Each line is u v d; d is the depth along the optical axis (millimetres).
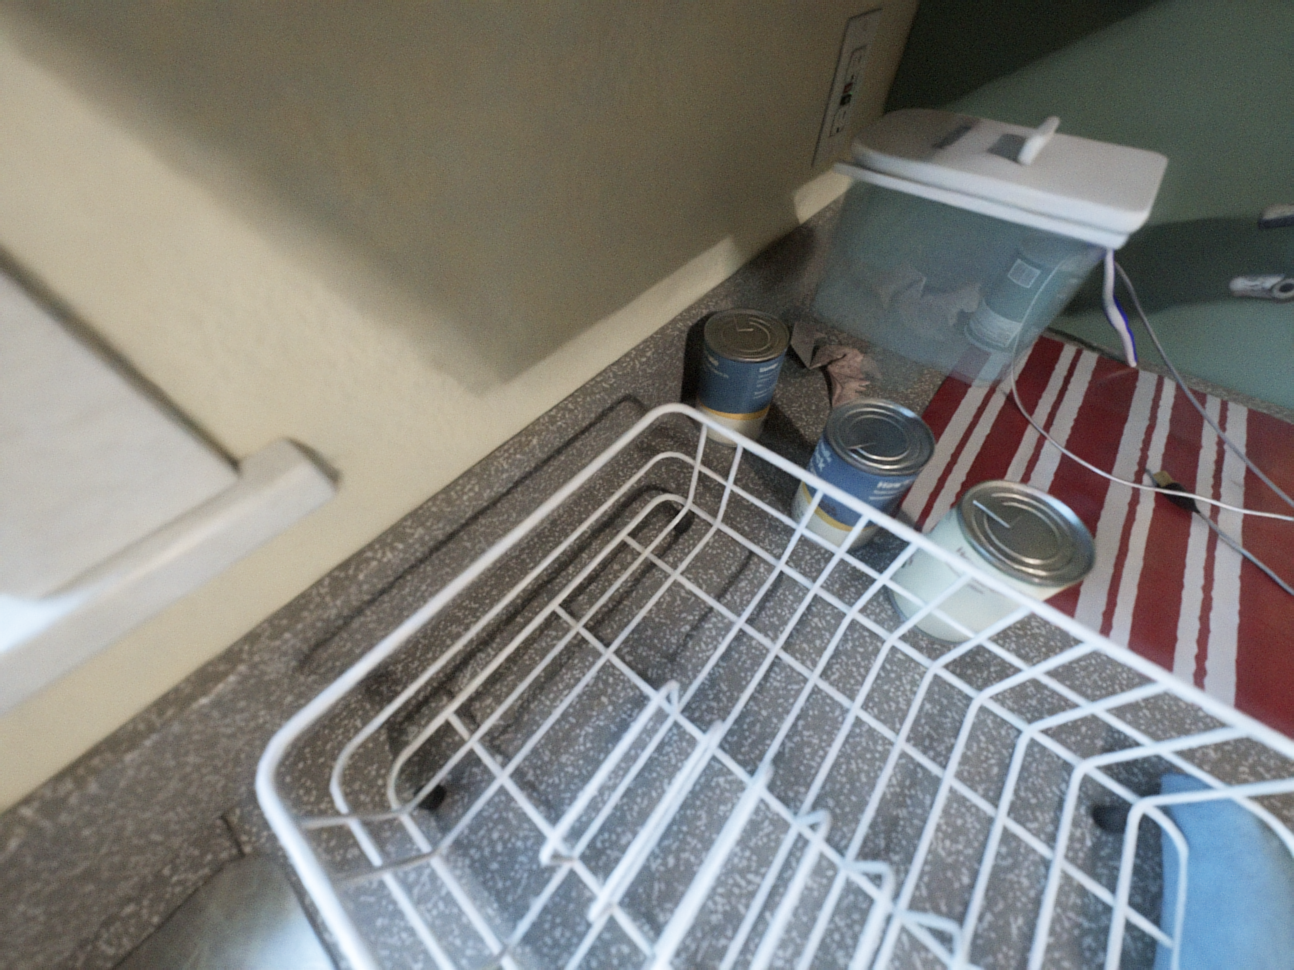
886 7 444
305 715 203
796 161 462
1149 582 374
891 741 306
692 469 446
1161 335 529
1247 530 403
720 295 450
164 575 178
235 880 262
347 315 209
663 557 389
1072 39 441
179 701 229
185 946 246
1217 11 385
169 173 146
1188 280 489
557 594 369
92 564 169
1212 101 413
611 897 260
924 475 441
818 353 537
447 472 308
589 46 232
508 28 200
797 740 307
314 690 287
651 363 404
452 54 189
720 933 251
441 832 277
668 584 349
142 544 177
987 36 475
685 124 314
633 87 266
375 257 206
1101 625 350
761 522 410
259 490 193
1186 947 229
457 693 324
